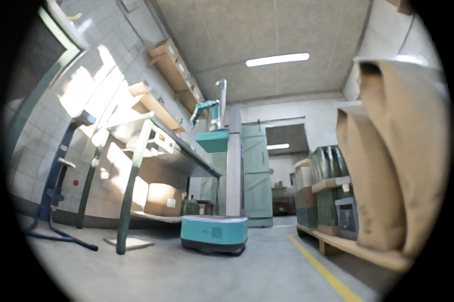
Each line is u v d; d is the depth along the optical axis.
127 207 0.624
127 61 1.324
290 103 3.332
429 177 0.123
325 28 1.900
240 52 2.533
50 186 0.468
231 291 0.348
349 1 1.366
